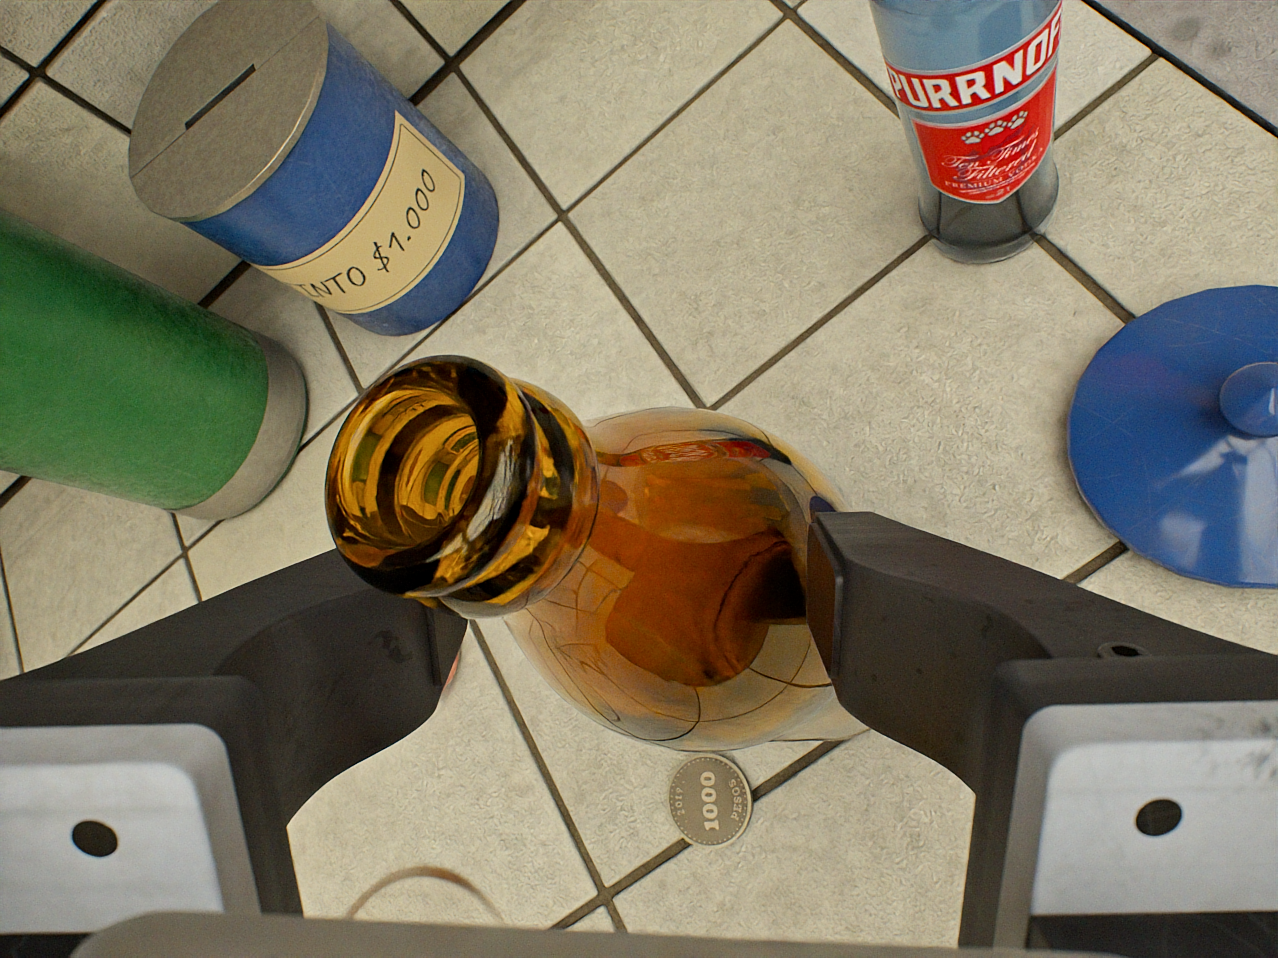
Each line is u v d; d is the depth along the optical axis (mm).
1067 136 269
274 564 367
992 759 61
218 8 302
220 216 280
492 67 388
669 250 322
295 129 267
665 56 347
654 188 332
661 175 333
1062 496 244
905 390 271
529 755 294
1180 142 255
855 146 300
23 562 443
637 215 333
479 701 308
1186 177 251
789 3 328
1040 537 244
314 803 327
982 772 63
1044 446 250
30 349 275
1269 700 55
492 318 350
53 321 281
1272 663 59
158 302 323
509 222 360
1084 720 54
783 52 323
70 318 286
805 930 244
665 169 332
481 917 287
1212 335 225
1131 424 228
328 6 351
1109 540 236
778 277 300
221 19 300
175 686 60
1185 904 55
